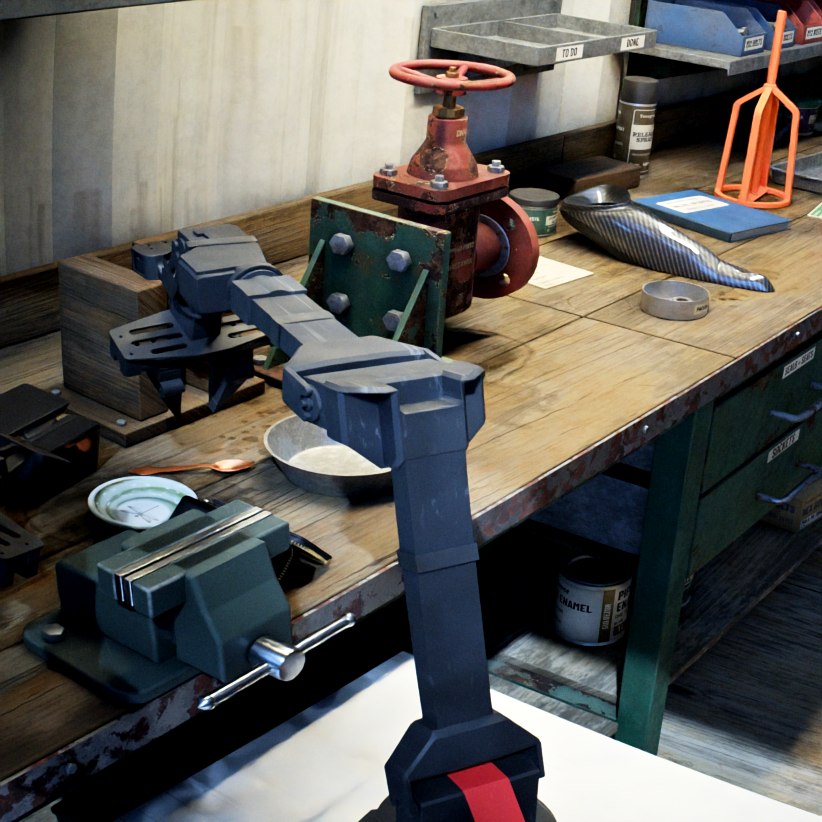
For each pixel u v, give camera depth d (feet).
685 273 6.579
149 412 4.267
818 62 11.600
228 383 3.867
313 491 4.063
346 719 3.519
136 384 4.205
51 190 5.047
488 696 2.780
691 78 9.725
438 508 2.702
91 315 4.234
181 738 4.881
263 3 5.759
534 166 7.811
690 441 5.781
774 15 8.942
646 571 6.025
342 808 3.135
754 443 6.443
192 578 2.858
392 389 2.636
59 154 5.025
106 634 3.058
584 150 8.257
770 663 8.042
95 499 3.687
